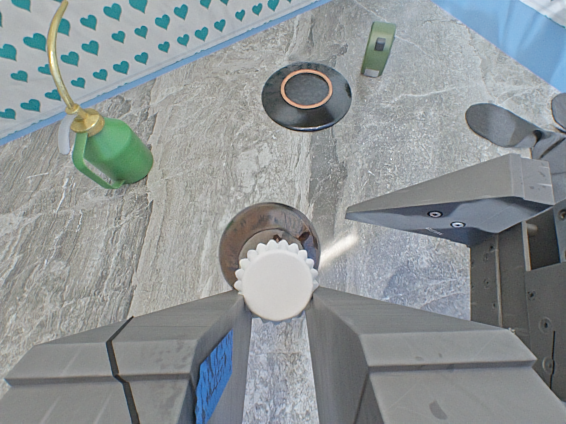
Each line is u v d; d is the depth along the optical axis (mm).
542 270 122
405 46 537
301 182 426
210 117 483
